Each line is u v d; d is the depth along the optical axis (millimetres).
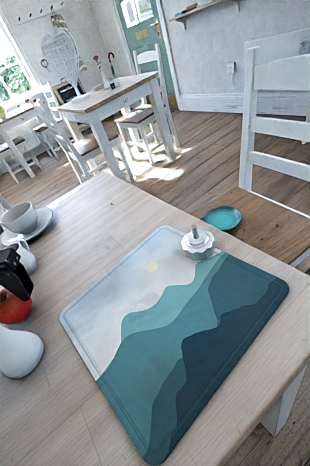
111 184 679
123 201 589
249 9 2033
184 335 299
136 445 235
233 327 287
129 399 266
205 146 2348
